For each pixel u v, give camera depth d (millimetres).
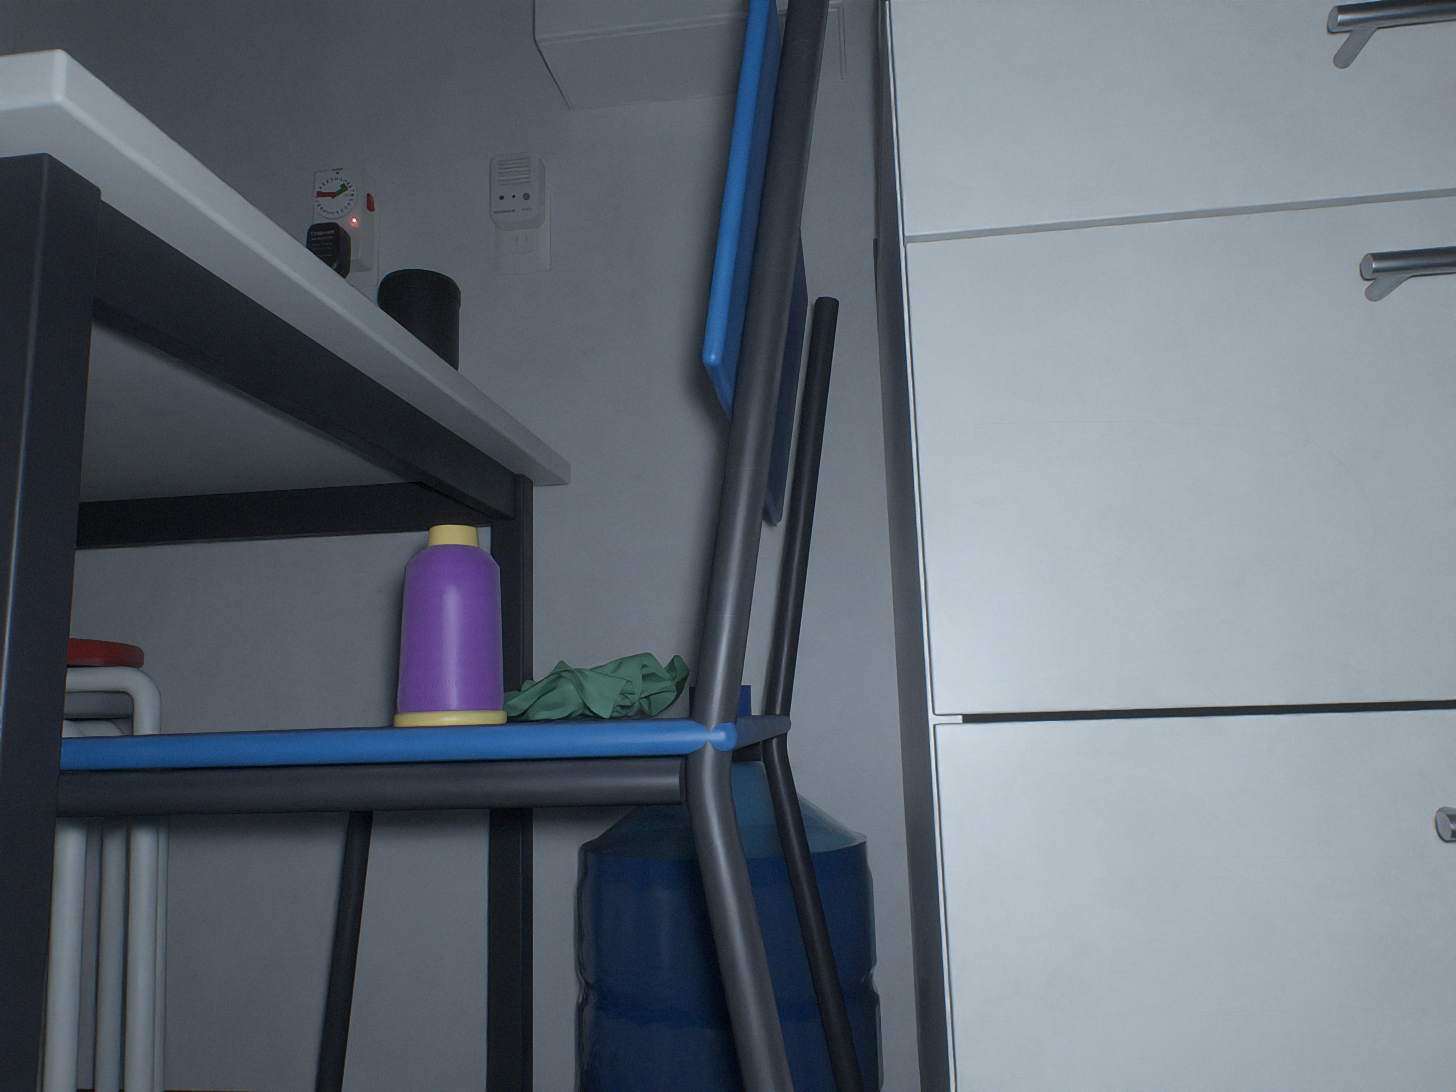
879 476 1156
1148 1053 489
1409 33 548
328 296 632
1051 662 523
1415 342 523
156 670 1237
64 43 1398
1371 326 527
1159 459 531
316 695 1205
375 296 1276
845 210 1211
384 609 1211
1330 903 488
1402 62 546
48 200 457
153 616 1249
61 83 425
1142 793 507
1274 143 549
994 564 534
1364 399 522
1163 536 525
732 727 441
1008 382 548
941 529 540
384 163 1303
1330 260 535
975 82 576
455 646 561
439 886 1151
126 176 482
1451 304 524
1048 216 559
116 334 673
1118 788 509
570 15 1139
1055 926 503
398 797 452
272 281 600
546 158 1274
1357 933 485
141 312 524
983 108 573
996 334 553
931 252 565
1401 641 502
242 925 1174
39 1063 958
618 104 1268
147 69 1374
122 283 511
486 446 975
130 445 935
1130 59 566
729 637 446
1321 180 542
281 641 1222
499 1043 996
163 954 923
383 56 1328
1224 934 492
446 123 1300
